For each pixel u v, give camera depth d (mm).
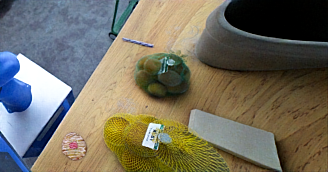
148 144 443
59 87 945
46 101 931
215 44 610
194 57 733
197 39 761
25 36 1998
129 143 531
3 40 2057
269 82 671
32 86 988
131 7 1648
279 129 627
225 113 647
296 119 634
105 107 738
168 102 686
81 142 696
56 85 954
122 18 1594
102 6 1898
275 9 670
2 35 2093
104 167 651
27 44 1944
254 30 715
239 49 577
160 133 413
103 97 757
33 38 1957
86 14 1908
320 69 675
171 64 602
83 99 775
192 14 811
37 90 970
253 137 600
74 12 1961
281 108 644
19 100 855
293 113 639
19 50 1938
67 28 1896
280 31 703
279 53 543
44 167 703
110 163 652
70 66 1702
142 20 860
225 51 606
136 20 868
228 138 602
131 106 714
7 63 634
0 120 953
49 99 931
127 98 731
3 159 271
